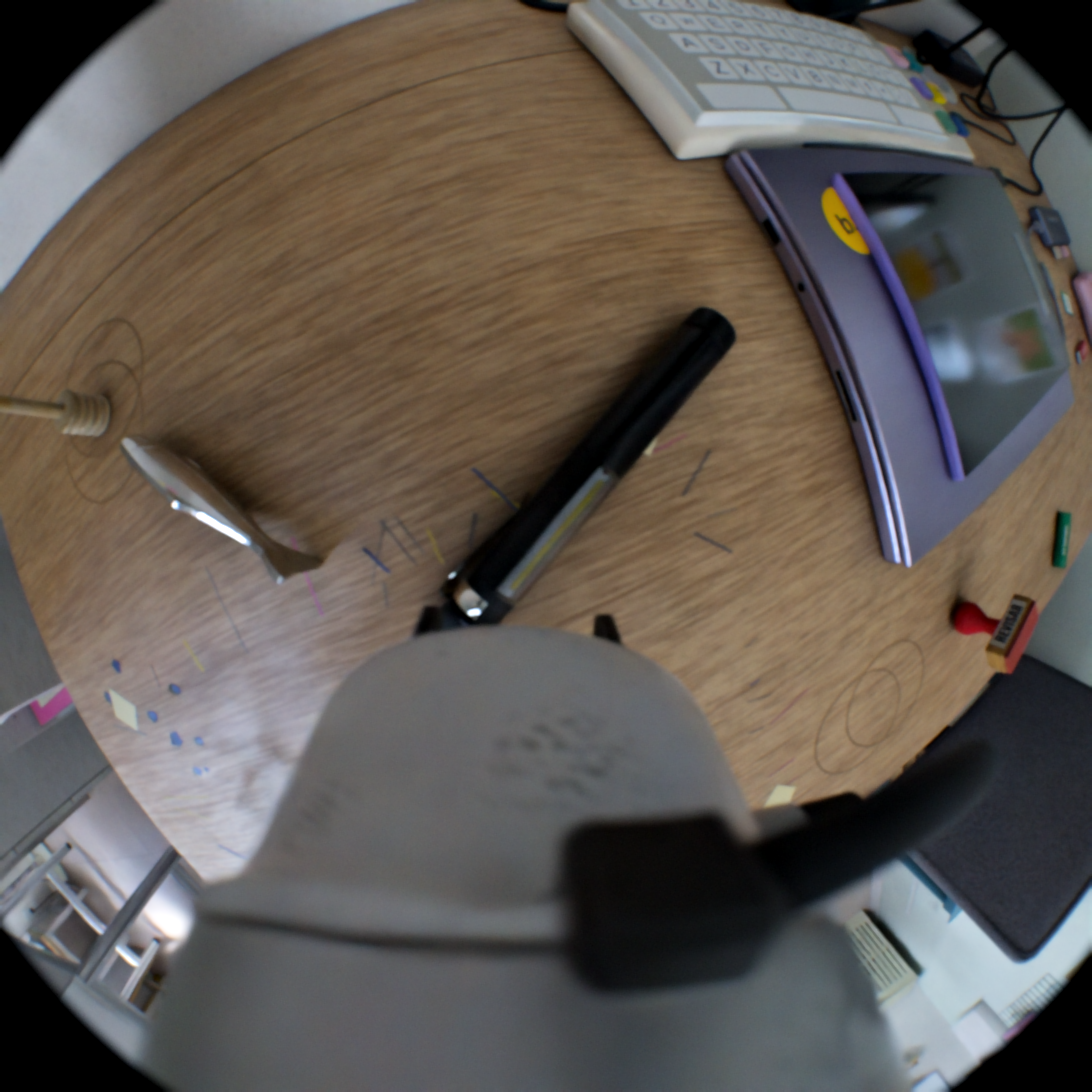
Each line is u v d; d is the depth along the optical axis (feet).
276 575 0.397
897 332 0.481
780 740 0.627
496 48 0.406
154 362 0.426
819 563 0.587
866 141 0.439
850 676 0.629
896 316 0.478
